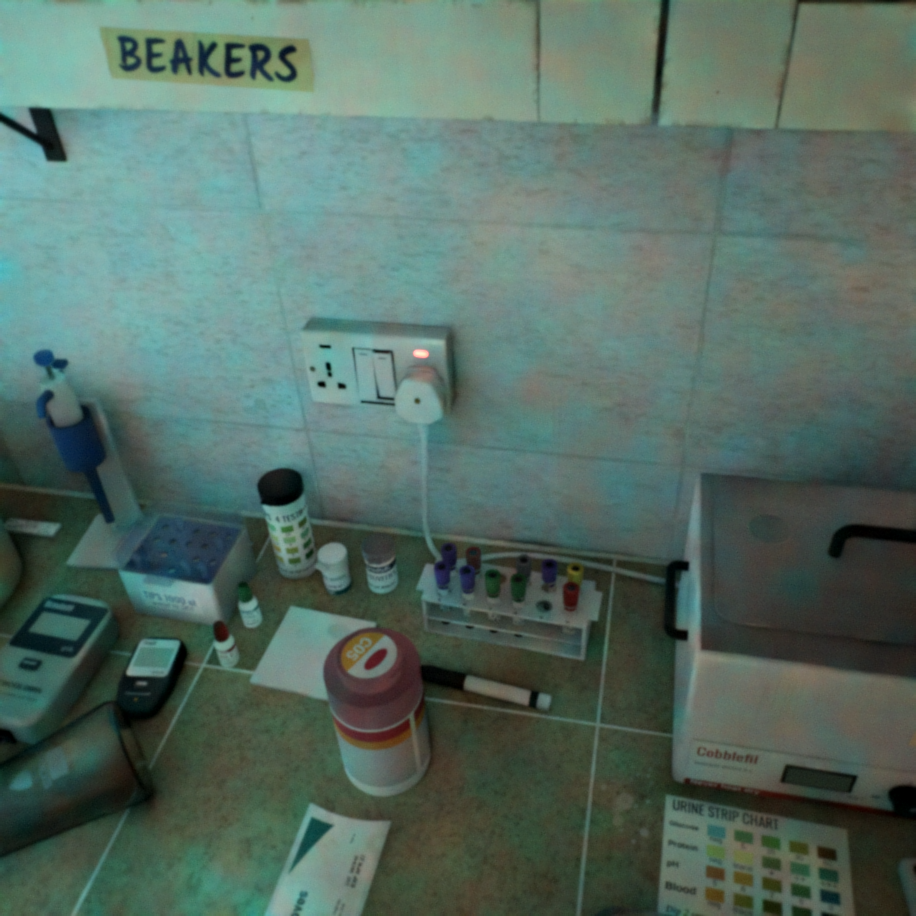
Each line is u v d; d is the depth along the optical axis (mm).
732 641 667
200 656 914
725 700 688
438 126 732
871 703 657
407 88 417
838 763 708
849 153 681
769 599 692
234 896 725
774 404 836
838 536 709
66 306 932
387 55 409
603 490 945
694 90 392
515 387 883
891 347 776
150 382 977
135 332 936
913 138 665
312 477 1020
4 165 838
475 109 417
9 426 1068
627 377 849
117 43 430
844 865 724
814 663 648
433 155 748
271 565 1009
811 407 830
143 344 944
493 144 732
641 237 757
